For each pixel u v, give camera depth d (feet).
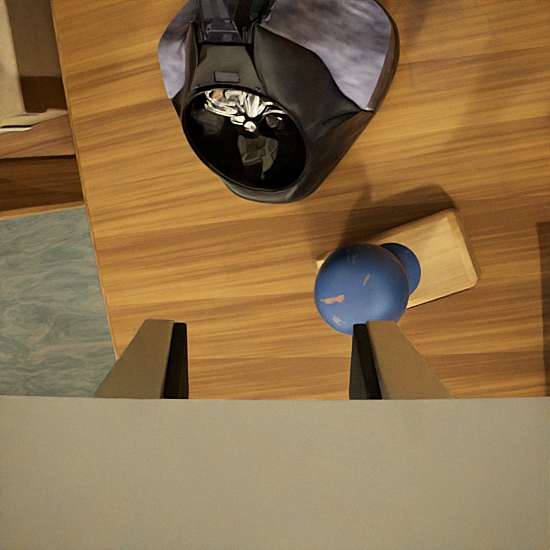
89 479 0.241
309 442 0.259
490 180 1.168
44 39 3.066
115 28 1.310
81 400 0.274
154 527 0.225
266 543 0.221
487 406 0.276
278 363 1.298
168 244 1.328
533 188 1.151
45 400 0.274
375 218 1.224
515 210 1.162
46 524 0.224
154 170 1.319
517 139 1.149
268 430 0.264
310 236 1.257
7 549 0.215
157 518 0.228
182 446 0.256
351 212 1.234
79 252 4.109
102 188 1.351
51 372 4.249
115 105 1.326
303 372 1.287
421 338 1.226
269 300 1.289
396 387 0.406
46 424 0.263
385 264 0.976
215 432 0.262
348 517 0.231
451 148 1.178
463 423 0.268
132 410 0.271
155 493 0.237
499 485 0.242
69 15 1.332
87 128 1.346
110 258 1.362
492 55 1.144
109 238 1.358
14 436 0.257
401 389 0.405
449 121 1.174
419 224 1.135
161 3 1.281
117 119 1.328
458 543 0.222
